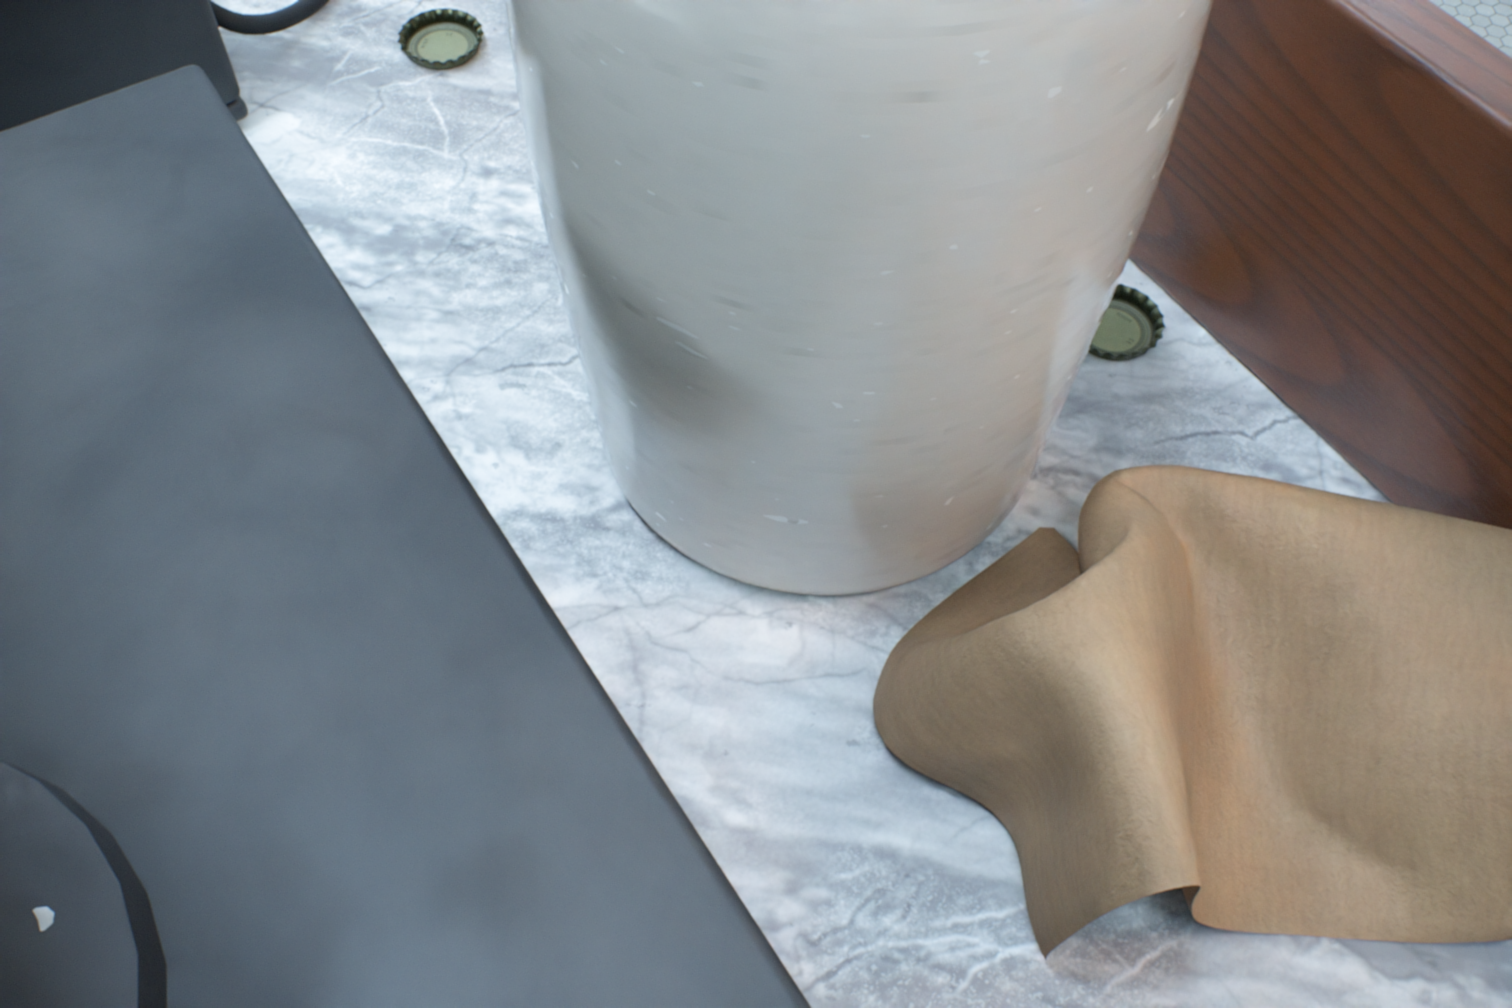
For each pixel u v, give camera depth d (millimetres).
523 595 279
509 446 434
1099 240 301
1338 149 383
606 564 411
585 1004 236
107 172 344
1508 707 336
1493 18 2029
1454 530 361
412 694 267
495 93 525
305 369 311
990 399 328
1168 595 338
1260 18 385
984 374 318
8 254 328
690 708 386
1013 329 308
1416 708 345
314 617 276
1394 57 354
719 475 354
